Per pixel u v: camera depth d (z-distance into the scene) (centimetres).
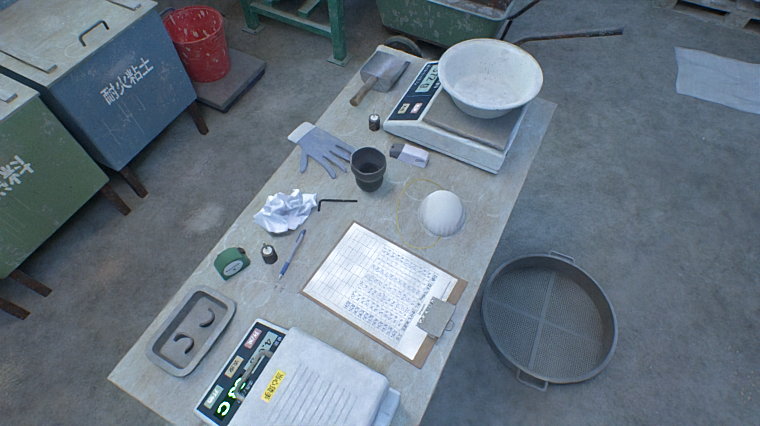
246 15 271.5
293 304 98.0
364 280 100.5
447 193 108.6
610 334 166.3
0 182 147.0
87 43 158.9
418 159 115.9
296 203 111.9
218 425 78.5
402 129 119.7
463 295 98.8
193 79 238.3
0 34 162.2
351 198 113.3
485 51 117.6
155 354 89.3
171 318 93.4
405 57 143.3
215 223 202.3
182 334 92.4
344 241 106.1
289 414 69.5
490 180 116.1
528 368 156.4
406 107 122.4
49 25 164.9
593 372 156.1
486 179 116.3
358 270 101.9
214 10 228.5
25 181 154.5
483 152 111.1
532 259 183.0
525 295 181.2
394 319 95.5
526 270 187.2
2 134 141.8
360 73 132.7
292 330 76.8
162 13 235.0
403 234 107.5
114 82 170.2
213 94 233.6
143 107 187.0
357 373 72.7
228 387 83.2
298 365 73.4
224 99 231.5
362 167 114.8
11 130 143.7
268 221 106.4
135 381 89.3
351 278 100.8
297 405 70.2
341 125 127.2
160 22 177.9
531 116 128.6
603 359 160.2
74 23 165.5
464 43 116.6
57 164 162.6
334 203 112.5
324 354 74.5
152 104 190.6
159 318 96.5
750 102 241.7
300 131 125.6
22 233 161.1
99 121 171.1
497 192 114.0
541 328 173.8
